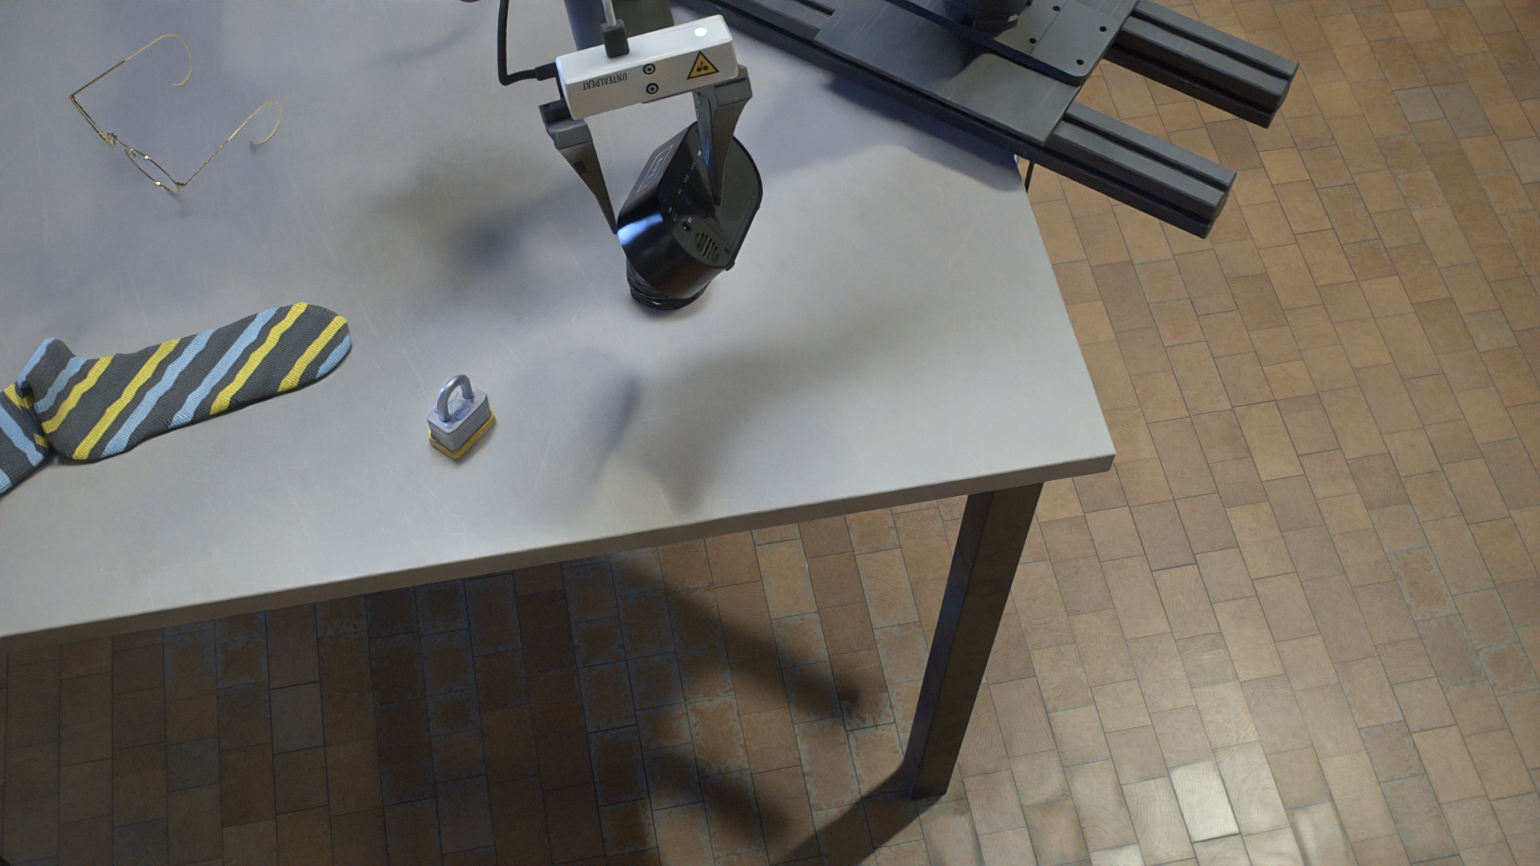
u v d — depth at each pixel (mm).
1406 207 2296
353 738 1876
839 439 1211
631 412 1217
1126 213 2277
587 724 1892
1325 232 2271
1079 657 1950
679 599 1972
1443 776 1890
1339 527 2045
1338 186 2311
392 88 1364
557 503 1178
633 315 1260
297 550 1154
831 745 1888
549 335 1249
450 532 1165
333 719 1886
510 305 1261
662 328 1255
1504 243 2270
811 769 1873
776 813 1847
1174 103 2378
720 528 1188
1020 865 1825
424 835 1823
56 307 1249
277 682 1906
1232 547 2027
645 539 1179
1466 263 2251
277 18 1399
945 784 1834
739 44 1399
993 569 1404
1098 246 2248
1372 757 1899
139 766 1853
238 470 1184
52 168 1313
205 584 1140
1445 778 1889
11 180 1306
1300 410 2128
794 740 1889
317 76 1368
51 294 1254
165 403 1200
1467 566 2023
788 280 1280
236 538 1158
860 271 1286
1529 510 2064
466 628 1946
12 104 1345
